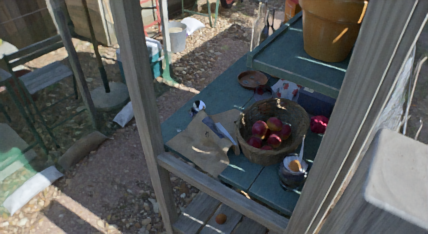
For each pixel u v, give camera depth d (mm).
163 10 2205
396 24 292
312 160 845
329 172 487
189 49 3135
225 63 2881
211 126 868
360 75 354
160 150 887
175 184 1792
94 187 1748
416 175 264
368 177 265
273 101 927
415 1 269
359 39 328
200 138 894
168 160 869
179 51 3044
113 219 1587
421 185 255
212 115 991
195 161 838
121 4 544
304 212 596
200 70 2797
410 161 278
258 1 4295
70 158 1837
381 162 277
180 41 2952
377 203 246
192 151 858
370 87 355
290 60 507
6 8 2639
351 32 448
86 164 1890
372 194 249
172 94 2473
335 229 309
